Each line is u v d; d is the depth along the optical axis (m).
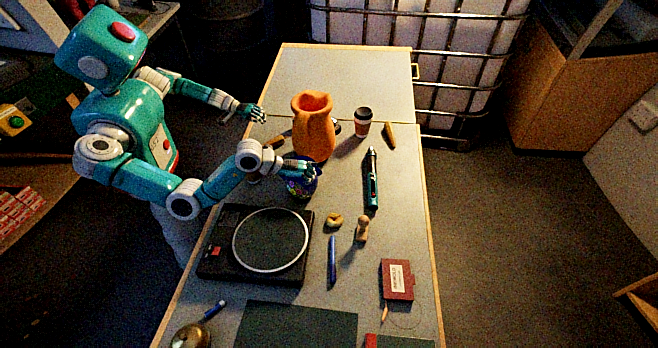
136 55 0.764
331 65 1.606
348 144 1.229
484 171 2.359
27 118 1.627
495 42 1.930
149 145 0.930
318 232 0.975
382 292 0.853
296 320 0.809
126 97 0.860
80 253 2.003
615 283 1.833
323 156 1.117
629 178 2.065
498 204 2.166
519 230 2.035
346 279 0.878
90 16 0.731
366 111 1.187
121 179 0.796
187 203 0.803
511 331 1.662
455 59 2.039
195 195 0.806
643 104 2.009
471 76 2.094
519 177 2.315
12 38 1.810
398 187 1.084
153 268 1.921
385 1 1.892
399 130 1.275
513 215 2.107
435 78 2.151
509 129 2.519
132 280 1.878
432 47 2.016
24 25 1.747
